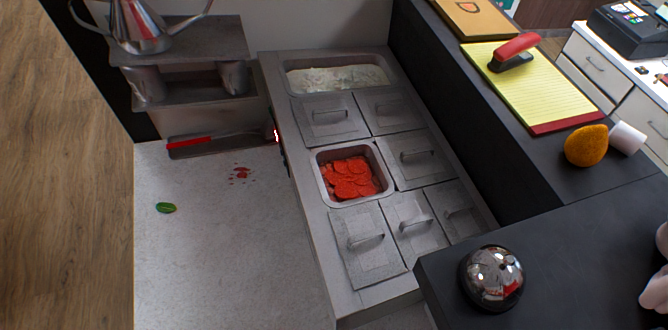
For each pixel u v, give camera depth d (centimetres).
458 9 86.1
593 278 48.2
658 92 193.1
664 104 190.0
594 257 50.4
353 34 103.9
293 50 97.0
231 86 88.0
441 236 70.3
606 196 59.1
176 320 76.3
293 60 94.4
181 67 90.2
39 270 151.8
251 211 96.0
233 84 91.0
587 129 58.3
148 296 77.9
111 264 159.7
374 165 81.4
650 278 50.5
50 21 243.6
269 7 87.7
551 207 58.4
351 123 83.9
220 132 109.4
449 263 44.4
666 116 190.8
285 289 85.6
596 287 47.4
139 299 77.2
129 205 178.0
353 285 60.1
